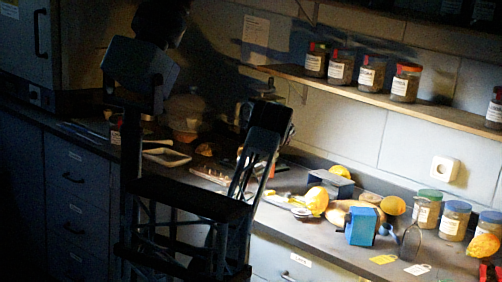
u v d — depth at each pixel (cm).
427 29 272.3
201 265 210.0
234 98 345.6
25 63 350.5
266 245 268.8
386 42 284.8
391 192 299.0
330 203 275.6
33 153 356.8
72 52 341.1
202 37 348.8
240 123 347.3
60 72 342.0
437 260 251.2
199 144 329.2
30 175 364.1
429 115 257.6
